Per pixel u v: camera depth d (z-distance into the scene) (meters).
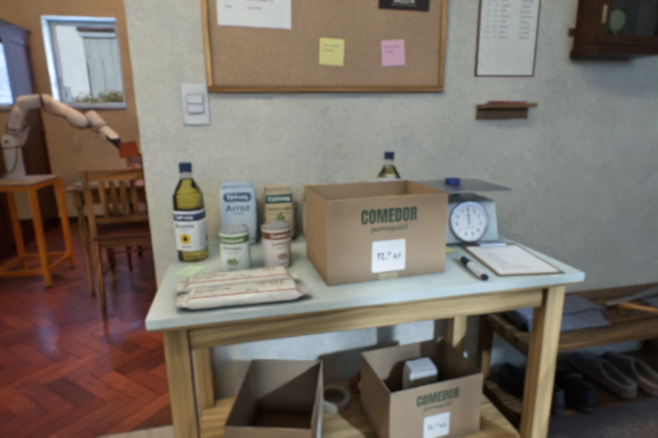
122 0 4.446
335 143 1.381
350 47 1.312
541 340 1.094
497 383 1.629
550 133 1.547
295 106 1.327
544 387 1.128
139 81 1.216
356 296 0.915
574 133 1.569
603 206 1.673
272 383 1.343
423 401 1.194
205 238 1.157
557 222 1.642
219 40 1.227
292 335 0.947
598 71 1.532
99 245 2.610
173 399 0.904
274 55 1.269
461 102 1.444
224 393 1.498
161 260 1.345
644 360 1.765
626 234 1.730
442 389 1.206
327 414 1.369
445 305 1.017
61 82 4.634
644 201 1.712
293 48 1.276
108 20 4.559
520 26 1.423
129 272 3.273
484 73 1.434
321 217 0.971
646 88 1.593
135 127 4.749
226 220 1.262
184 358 0.889
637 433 1.570
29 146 4.131
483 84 1.447
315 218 1.031
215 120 1.285
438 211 1.002
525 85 1.482
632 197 1.694
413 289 0.947
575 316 1.464
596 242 1.706
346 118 1.371
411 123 1.422
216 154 1.308
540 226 1.629
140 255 3.664
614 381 1.543
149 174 1.279
